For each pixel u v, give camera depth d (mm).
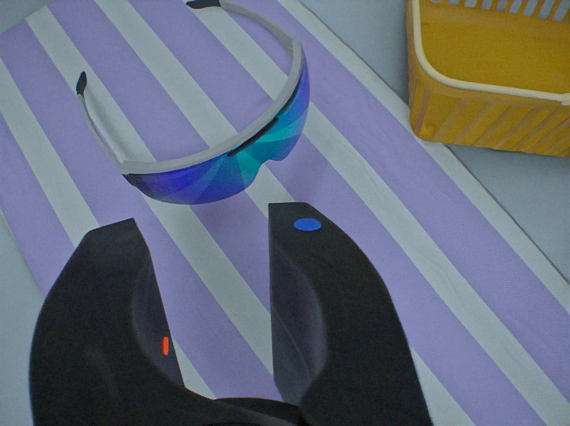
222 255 259
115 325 97
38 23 315
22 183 274
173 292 252
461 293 249
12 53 307
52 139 284
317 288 107
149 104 291
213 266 257
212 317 248
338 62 299
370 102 288
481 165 276
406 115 286
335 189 270
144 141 282
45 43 309
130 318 99
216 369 239
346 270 113
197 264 257
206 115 287
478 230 261
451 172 273
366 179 271
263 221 264
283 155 263
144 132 284
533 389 231
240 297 251
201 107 289
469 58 296
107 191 272
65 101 293
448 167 274
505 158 277
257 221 264
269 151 247
